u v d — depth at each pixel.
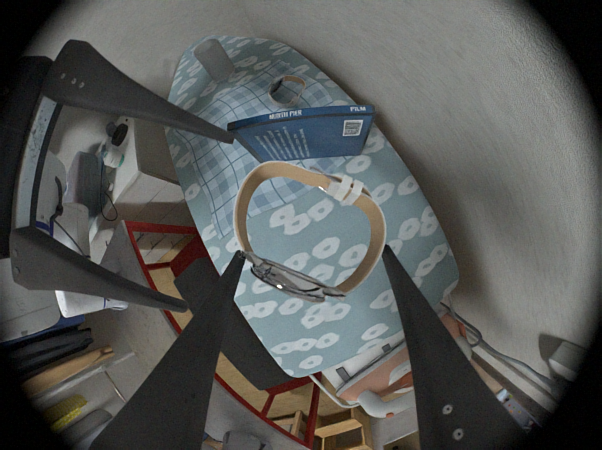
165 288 1.351
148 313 0.472
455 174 0.246
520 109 0.070
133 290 0.067
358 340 0.298
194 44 0.433
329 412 1.065
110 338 0.909
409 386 0.215
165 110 0.061
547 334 0.078
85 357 0.406
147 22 0.269
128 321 0.492
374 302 0.300
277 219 0.334
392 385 0.228
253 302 0.331
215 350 0.061
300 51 0.446
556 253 0.072
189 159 0.374
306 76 0.343
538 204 0.090
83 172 0.447
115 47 0.267
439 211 0.354
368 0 0.126
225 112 0.369
